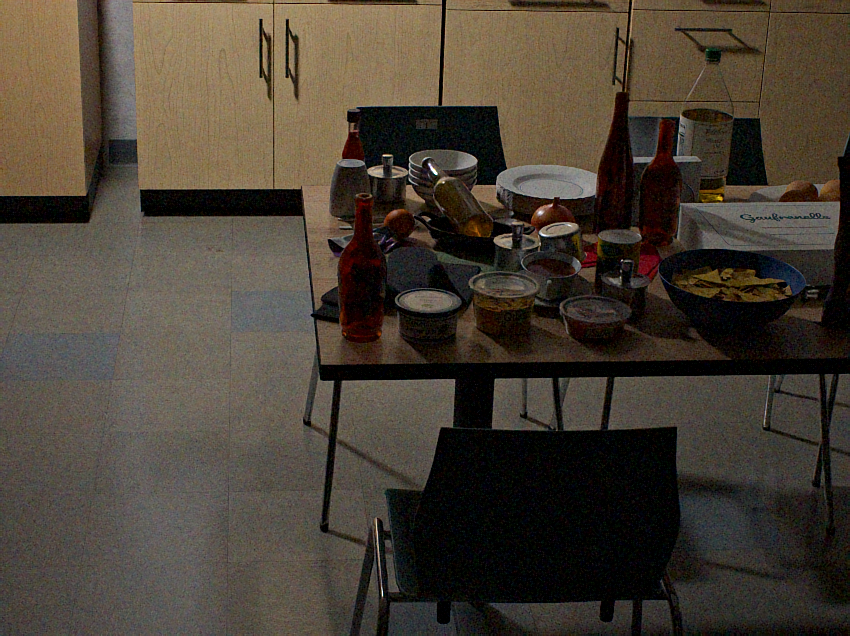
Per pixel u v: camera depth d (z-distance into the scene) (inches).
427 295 105.21
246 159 207.70
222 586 129.89
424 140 147.56
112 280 190.01
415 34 203.62
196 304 184.11
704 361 102.71
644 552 93.08
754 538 139.75
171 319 179.87
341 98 205.86
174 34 200.45
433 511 90.33
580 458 88.38
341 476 147.65
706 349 104.28
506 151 210.79
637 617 114.54
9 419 155.84
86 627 123.80
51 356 169.65
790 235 116.62
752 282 108.82
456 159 130.36
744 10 206.13
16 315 179.41
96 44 219.65
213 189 212.53
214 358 170.62
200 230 206.86
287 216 212.94
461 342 103.99
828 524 140.44
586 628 126.10
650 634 125.60
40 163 202.64
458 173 126.30
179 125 205.03
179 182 207.96
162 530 137.65
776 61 209.23
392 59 204.57
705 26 206.43
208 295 186.73
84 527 137.62
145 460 149.15
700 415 161.91
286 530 138.40
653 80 208.54
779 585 132.80
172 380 165.27
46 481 144.79
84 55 203.21
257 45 202.08
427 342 103.39
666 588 99.87
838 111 212.81
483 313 104.91
